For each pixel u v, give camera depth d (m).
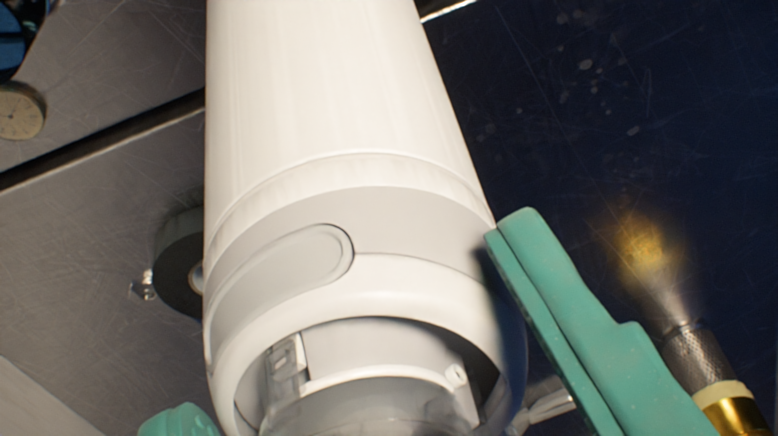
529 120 0.429
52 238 0.430
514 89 0.412
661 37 0.405
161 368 0.524
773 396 0.697
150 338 0.501
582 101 0.425
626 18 0.393
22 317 0.469
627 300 0.558
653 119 0.443
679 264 0.539
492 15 0.379
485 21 0.381
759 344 0.631
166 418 0.153
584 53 0.404
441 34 0.382
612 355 0.120
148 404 0.550
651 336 0.595
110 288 0.464
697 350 0.618
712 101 0.441
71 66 0.361
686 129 0.453
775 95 0.446
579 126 0.437
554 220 0.487
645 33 0.401
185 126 0.394
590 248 0.512
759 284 0.572
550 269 0.136
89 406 0.540
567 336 0.126
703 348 0.577
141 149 0.399
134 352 0.508
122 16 0.348
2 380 0.487
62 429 0.527
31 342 0.486
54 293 0.459
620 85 0.422
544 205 0.477
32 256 0.437
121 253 0.446
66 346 0.493
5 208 0.410
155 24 0.353
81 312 0.474
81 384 0.522
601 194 0.478
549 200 0.474
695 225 0.513
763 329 0.616
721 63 0.423
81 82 0.367
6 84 0.361
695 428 0.107
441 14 0.375
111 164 0.402
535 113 0.426
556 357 0.125
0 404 0.477
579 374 0.121
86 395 0.531
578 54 0.403
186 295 0.451
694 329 0.588
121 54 0.361
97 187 0.411
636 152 0.459
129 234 0.437
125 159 0.402
